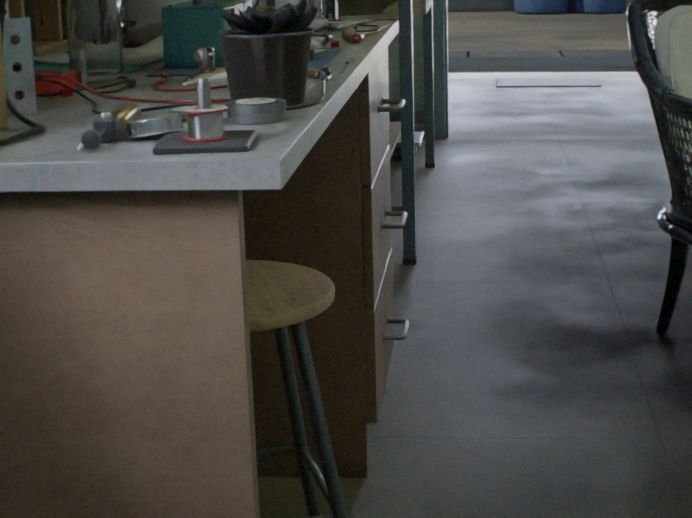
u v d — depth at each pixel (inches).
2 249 41.85
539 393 100.06
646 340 111.67
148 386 42.60
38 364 42.81
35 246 41.70
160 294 41.70
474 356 109.10
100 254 41.54
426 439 91.89
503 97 265.68
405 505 81.46
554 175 184.26
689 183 102.69
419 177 185.18
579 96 265.07
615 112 242.45
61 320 42.30
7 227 41.63
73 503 44.09
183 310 41.76
